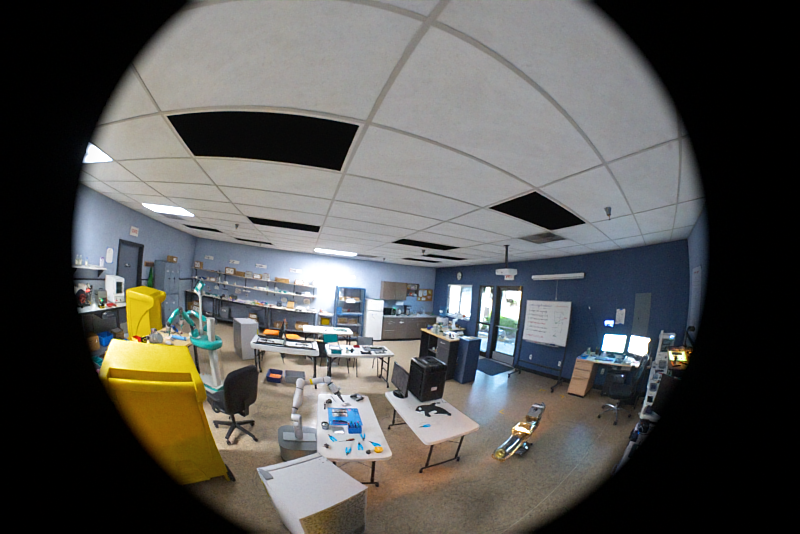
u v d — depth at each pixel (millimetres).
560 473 850
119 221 1851
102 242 1352
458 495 1031
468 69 573
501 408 2793
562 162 976
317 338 6861
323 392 3317
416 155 1231
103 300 1179
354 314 7225
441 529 600
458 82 649
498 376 4264
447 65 575
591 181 1046
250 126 915
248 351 3904
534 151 967
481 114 804
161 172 1203
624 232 1768
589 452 918
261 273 6890
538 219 2010
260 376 3293
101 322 1129
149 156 889
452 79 639
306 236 4246
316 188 1824
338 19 393
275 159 1305
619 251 2632
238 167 1377
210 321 2270
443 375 2406
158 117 566
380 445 1400
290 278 7240
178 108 585
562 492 572
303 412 2519
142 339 1200
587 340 2996
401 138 1077
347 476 794
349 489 674
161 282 3403
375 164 1379
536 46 370
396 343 7385
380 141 1118
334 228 3357
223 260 6404
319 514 436
